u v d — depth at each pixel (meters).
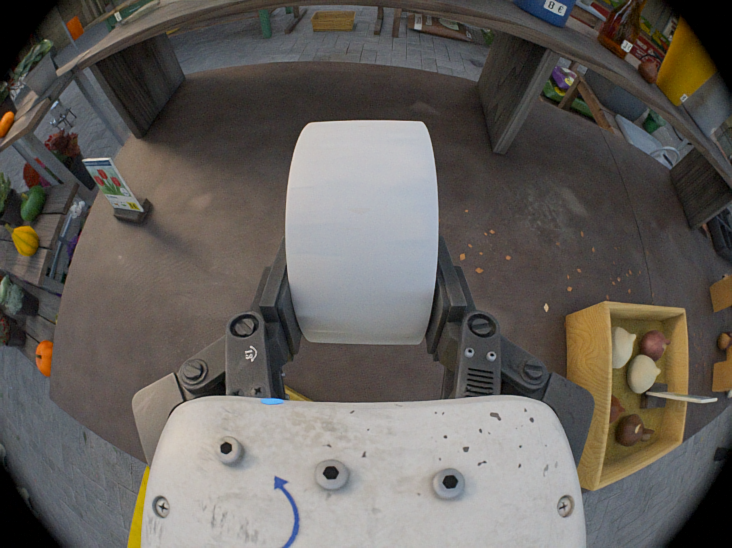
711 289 0.366
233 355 0.074
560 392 0.070
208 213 0.379
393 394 0.311
